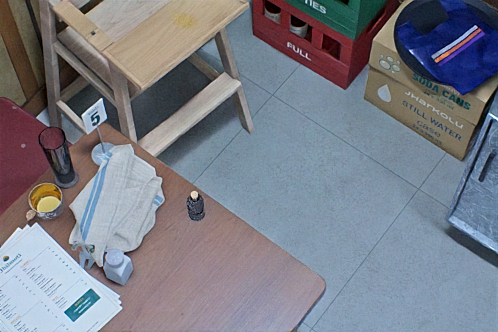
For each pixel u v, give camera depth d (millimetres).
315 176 3047
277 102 3185
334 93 3204
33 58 2961
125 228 2099
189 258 2093
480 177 2535
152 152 2723
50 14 2535
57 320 2018
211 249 2104
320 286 2062
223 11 2441
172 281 2066
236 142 3108
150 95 3196
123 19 2678
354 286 2863
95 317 2022
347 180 3041
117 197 2145
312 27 3226
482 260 2907
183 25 2417
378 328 2798
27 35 2864
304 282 2067
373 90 3114
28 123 2610
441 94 2873
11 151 2564
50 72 2794
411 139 3117
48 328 2010
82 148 2229
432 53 2832
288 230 2953
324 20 2963
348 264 2898
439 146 3096
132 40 2394
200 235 2120
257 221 2968
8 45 2805
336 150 3095
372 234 2948
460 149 3026
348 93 3205
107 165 2172
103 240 2093
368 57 3219
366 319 2812
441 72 2811
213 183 3033
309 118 3155
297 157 3081
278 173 3052
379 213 2984
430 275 2882
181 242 2112
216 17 2431
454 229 2958
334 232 2951
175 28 2413
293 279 2070
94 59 2610
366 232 2951
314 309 2826
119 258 1988
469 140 2957
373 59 2955
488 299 2845
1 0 2658
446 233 2951
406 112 3077
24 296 2044
